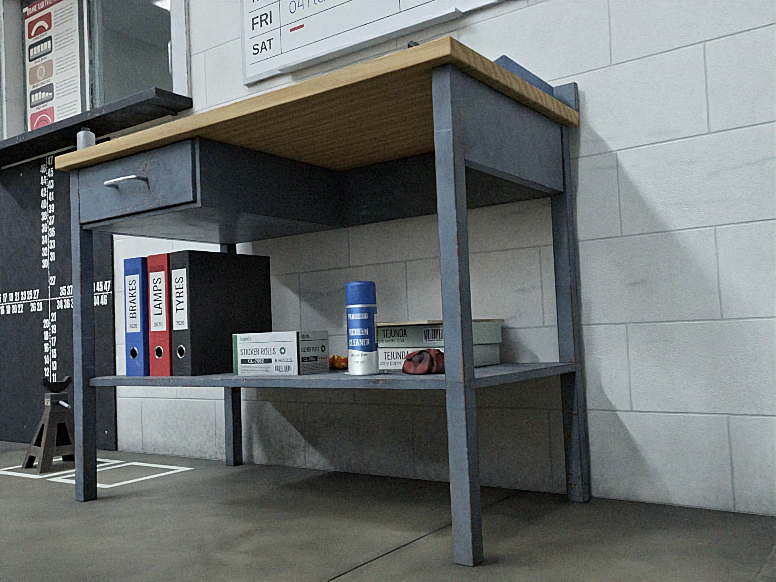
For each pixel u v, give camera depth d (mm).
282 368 1682
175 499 1907
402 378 1388
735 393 1570
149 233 2100
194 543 1487
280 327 2345
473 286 1941
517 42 1881
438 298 2003
